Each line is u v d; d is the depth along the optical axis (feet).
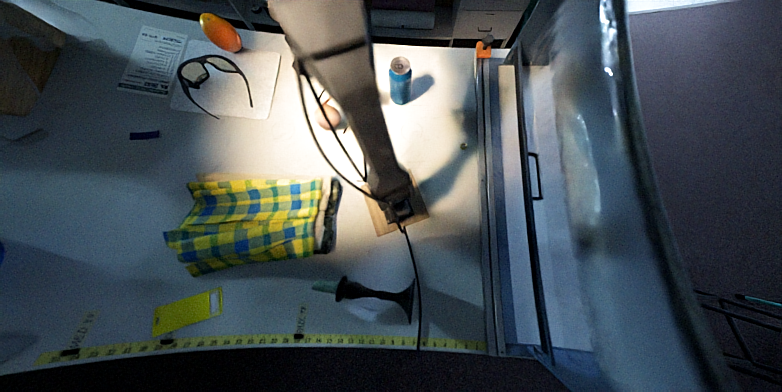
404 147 1.923
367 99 0.765
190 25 2.161
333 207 1.721
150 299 1.610
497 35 5.408
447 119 1.998
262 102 1.984
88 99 1.955
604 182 1.173
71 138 1.875
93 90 1.975
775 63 5.666
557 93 1.484
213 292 1.616
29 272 1.654
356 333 1.565
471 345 1.560
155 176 1.817
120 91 1.982
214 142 1.898
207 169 1.839
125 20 2.140
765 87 5.533
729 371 0.923
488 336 1.538
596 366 1.417
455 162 1.897
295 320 1.580
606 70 1.299
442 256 1.702
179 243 1.549
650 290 1.025
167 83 2.013
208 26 1.859
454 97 2.055
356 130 0.845
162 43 2.103
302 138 1.925
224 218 1.625
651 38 5.889
